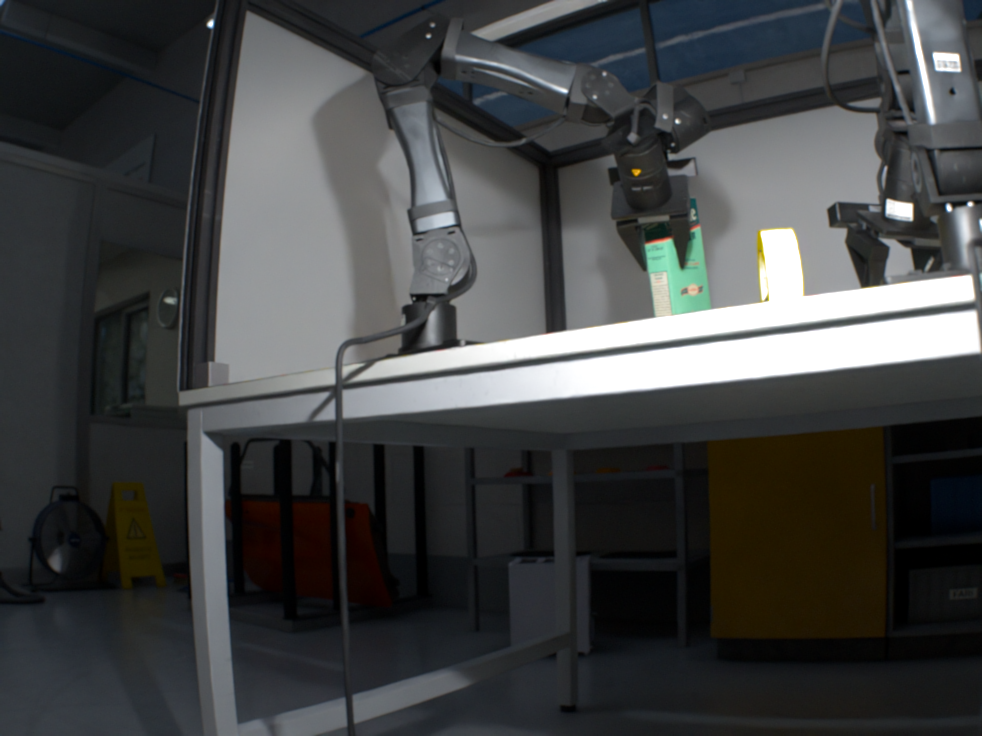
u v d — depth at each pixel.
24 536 3.677
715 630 2.201
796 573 2.082
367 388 0.857
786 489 2.133
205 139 1.110
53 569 3.537
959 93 0.539
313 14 1.308
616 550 3.088
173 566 4.515
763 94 2.940
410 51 0.898
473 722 1.747
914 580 1.973
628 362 0.679
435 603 3.632
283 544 2.932
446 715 1.810
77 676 1.918
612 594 3.118
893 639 1.936
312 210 1.333
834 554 2.024
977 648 1.779
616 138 0.908
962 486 1.972
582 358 0.706
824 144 1.622
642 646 2.528
